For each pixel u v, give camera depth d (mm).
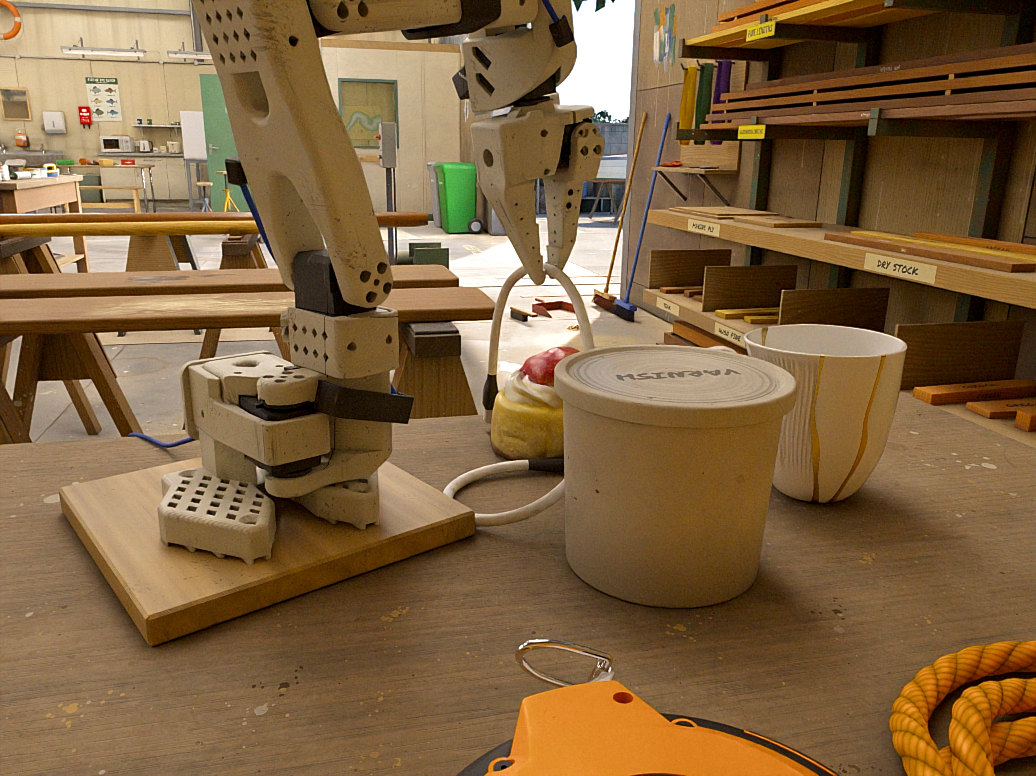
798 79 3324
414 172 12058
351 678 303
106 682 299
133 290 1804
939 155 2860
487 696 294
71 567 380
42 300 1622
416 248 6016
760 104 3523
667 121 4981
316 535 383
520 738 215
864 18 2874
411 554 392
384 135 5560
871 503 463
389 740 272
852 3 2594
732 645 327
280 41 312
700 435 325
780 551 405
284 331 393
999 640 333
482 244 9349
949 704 294
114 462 506
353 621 340
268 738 272
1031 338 2530
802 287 3716
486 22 388
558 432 499
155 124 14083
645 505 338
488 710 287
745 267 3558
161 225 2929
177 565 354
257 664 311
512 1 394
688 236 4831
